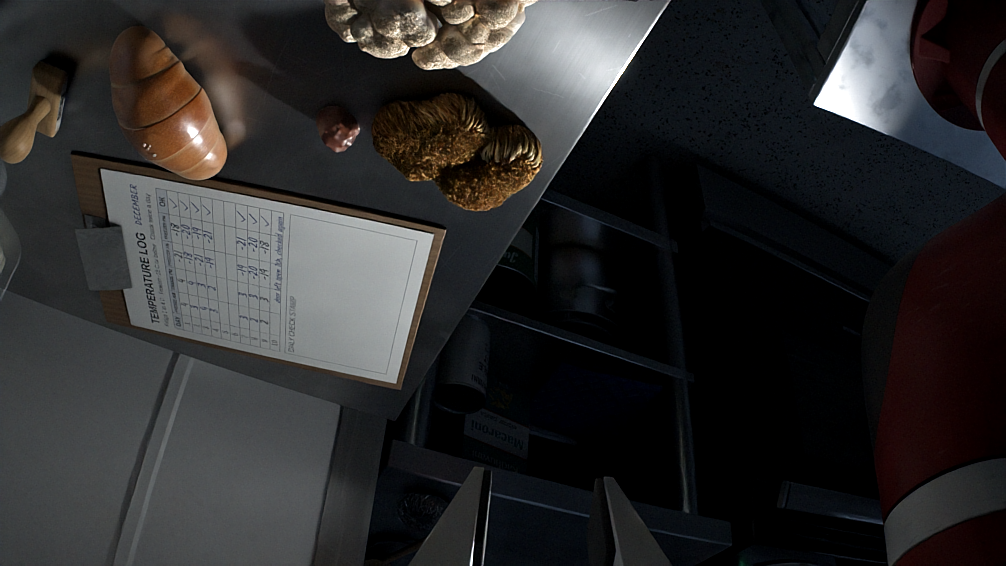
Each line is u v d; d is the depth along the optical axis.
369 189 0.530
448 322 0.642
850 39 0.565
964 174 1.480
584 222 1.349
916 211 1.596
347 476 0.779
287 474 0.753
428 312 0.634
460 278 0.598
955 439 0.317
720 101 1.444
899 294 0.386
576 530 0.959
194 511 0.685
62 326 0.730
